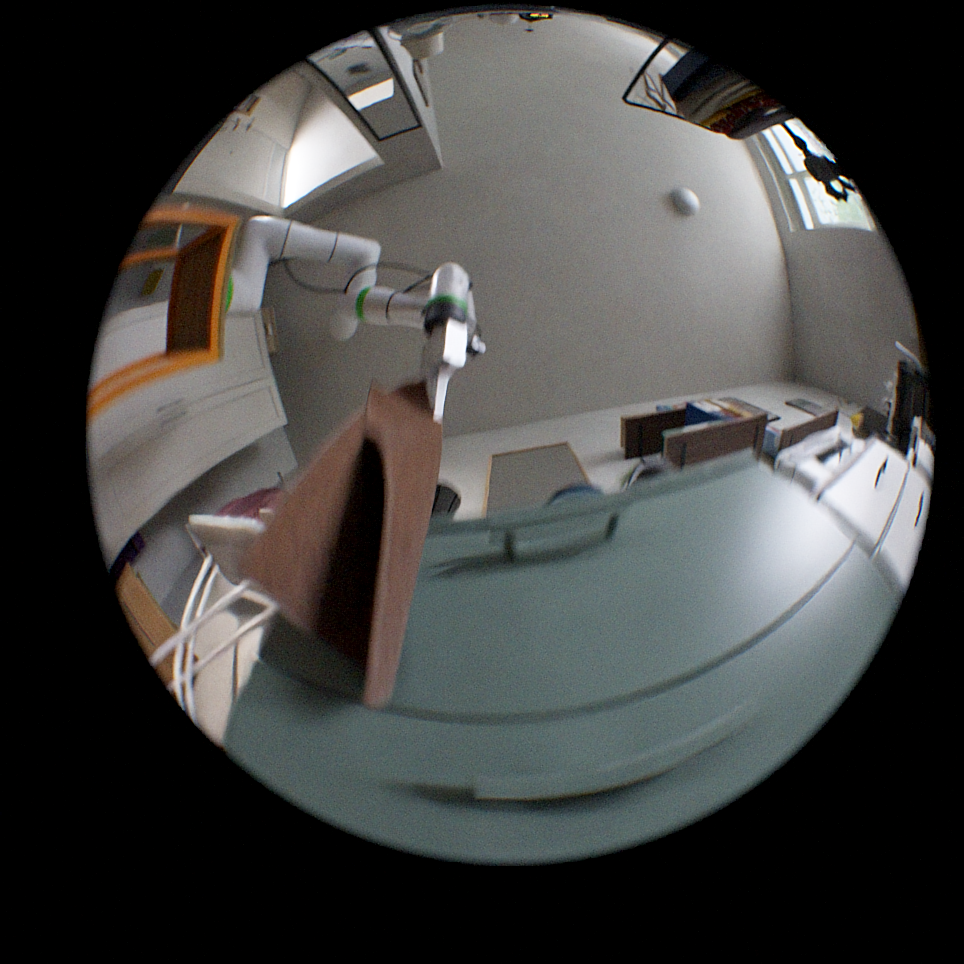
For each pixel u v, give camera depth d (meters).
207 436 0.815
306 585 0.151
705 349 1.835
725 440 0.829
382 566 0.139
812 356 1.496
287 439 2.051
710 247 1.497
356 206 1.363
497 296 1.709
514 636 0.187
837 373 1.176
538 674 0.150
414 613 0.219
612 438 1.507
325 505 0.192
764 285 1.561
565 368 1.902
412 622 0.208
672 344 1.829
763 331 1.737
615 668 0.140
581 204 1.444
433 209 1.442
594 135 1.164
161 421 0.476
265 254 0.426
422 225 1.486
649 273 1.630
